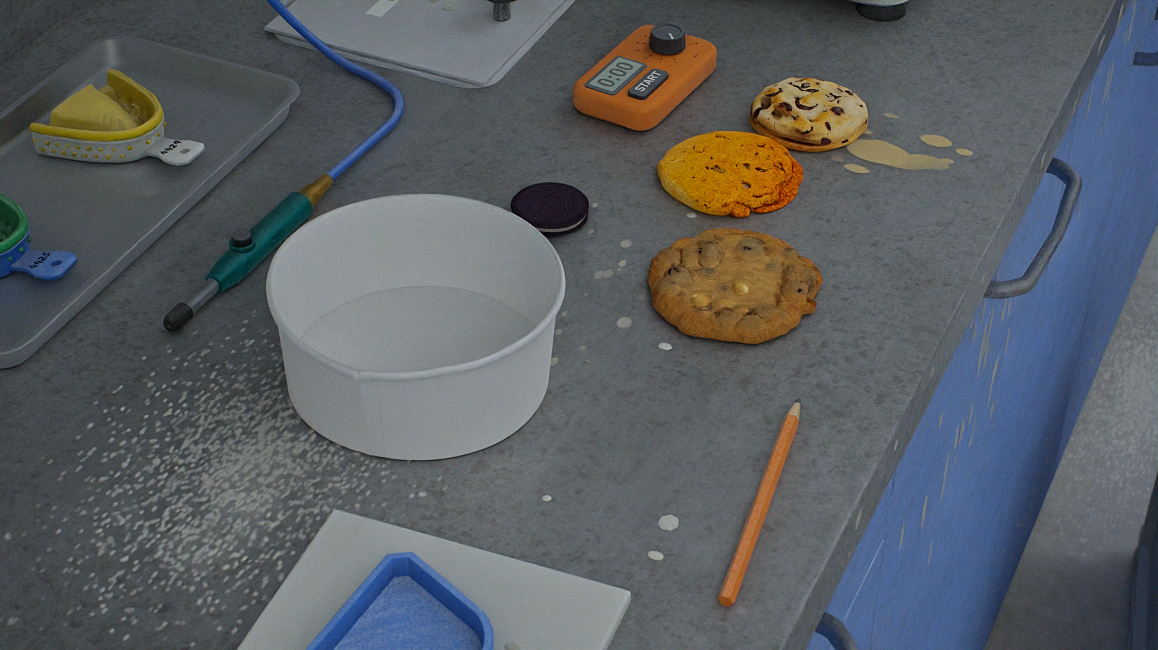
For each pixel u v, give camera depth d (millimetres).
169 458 990
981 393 1451
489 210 1055
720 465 990
